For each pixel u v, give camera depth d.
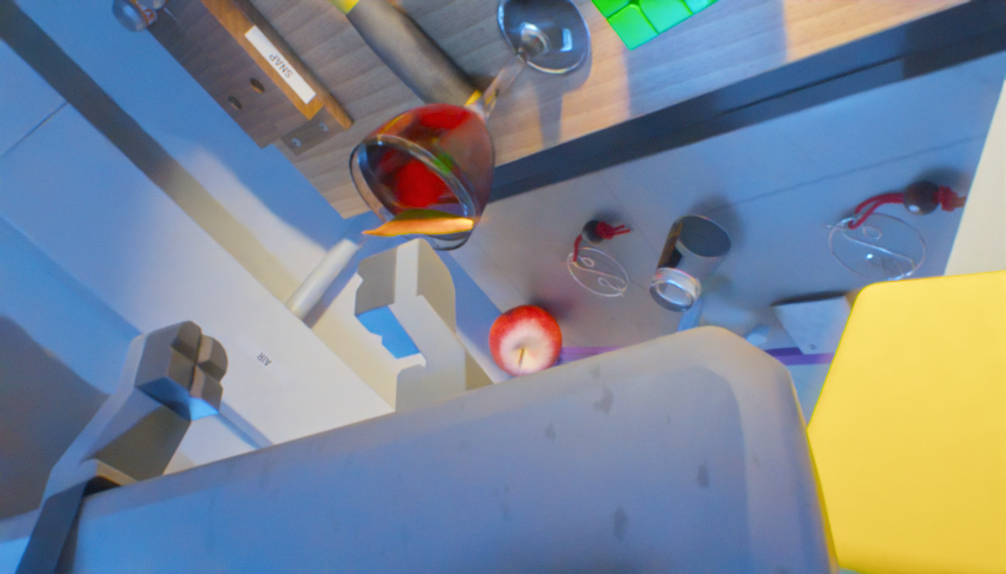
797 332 0.597
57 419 0.633
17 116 0.590
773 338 0.633
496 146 0.532
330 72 0.566
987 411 0.175
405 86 0.534
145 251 0.639
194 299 0.660
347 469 0.125
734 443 0.099
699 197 0.556
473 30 0.462
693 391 0.107
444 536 0.111
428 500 0.116
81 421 0.644
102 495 0.147
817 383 0.647
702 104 0.566
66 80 0.656
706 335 0.112
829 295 0.563
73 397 0.642
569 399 0.115
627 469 0.105
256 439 0.719
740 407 0.101
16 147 0.588
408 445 0.123
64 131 0.609
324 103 0.580
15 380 0.618
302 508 0.125
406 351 0.169
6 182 0.582
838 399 0.204
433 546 0.111
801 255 0.548
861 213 0.487
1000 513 0.158
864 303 0.222
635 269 0.658
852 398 0.201
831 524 0.180
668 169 0.551
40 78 0.602
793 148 0.483
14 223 0.584
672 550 0.097
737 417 0.101
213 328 0.668
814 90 0.467
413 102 0.542
